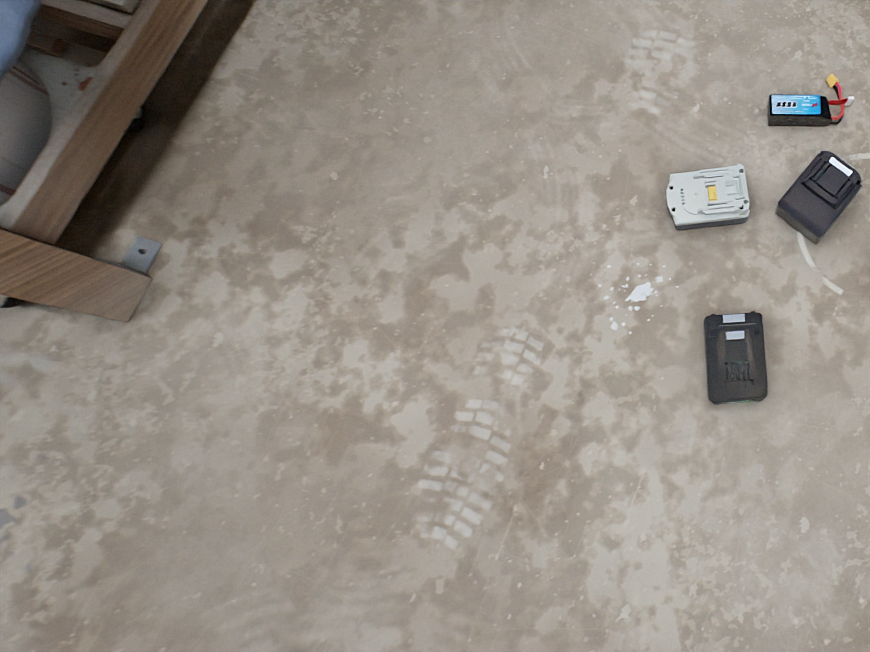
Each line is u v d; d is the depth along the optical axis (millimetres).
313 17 1145
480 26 1156
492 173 1081
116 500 918
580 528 937
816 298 1048
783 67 1163
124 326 985
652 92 1136
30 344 971
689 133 1118
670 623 909
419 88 1117
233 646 876
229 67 1111
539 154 1094
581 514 942
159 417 951
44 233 859
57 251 858
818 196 1045
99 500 917
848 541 950
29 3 655
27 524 905
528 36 1155
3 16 634
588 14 1174
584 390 991
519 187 1076
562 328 1015
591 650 895
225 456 941
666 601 916
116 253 1014
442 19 1156
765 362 984
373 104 1105
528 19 1165
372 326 1002
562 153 1097
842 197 1036
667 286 1042
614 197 1079
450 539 925
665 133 1116
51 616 876
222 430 951
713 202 1024
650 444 974
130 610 882
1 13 633
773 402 1000
